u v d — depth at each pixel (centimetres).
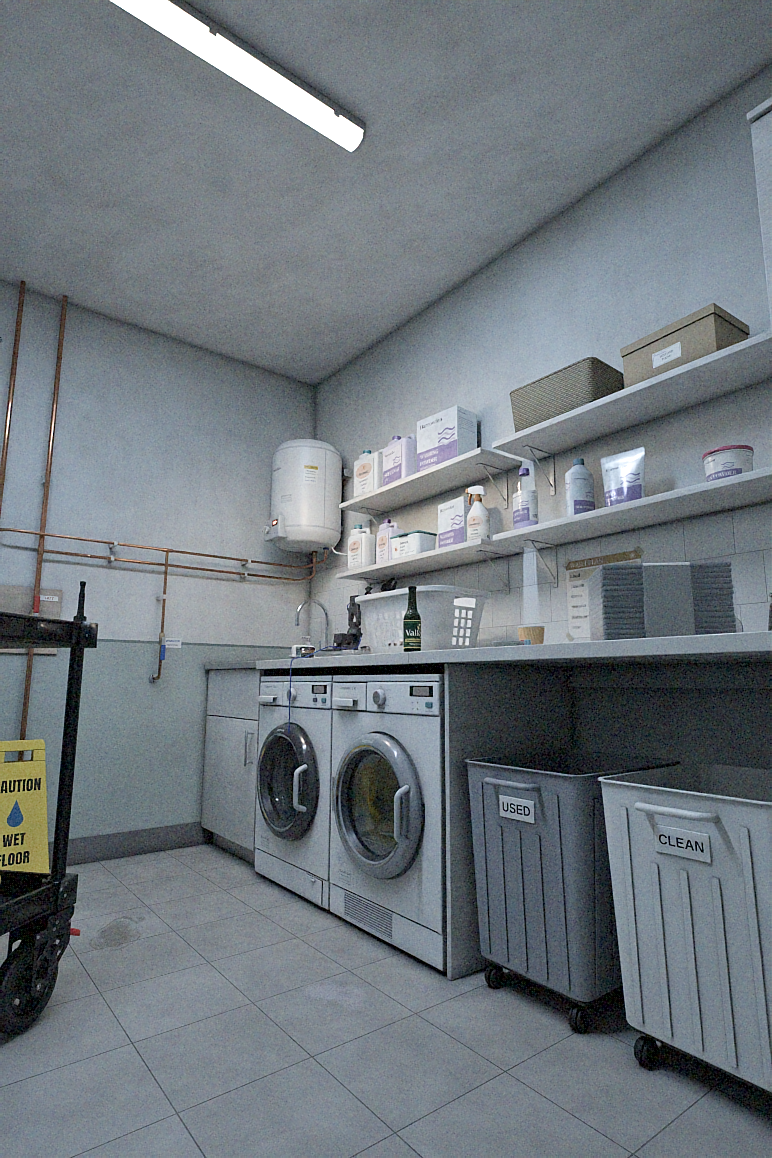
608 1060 137.5
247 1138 113.6
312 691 245.1
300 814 235.0
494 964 172.6
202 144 220.1
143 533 321.1
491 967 171.2
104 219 255.9
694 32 181.8
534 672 211.9
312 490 331.1
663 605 145.0
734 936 121.5
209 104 204.9
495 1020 153.7
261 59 187.7
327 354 360.6
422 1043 143.8
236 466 358.3
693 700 189.5
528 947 160.0
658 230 215.4
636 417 207.5
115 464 316.8
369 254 276.4
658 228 215.5
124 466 319.4
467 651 177.8
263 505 366.0
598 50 187.1
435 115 208.6
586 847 151.4
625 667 205.2
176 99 203.2
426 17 177.9
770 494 171.6
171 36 177.2
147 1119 118.5
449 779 182.6
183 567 326.1
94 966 182.2
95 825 290.8
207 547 341.5
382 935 198.1
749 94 195.0
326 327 333.2
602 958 151.5
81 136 217.1
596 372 206.8
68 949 193.8
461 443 263.8
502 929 166.4
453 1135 114.5
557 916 153.6
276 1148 111.2
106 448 315.0
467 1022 152.7
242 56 184.2
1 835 238.2
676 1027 129.2
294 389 389.5
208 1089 127.3
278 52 187.9
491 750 194.7
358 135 209.8
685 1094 126.2
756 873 119.1
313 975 177.0
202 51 181.0
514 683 205.1
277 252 275.3
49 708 285.1
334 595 355.6
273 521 331.8
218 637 339.0
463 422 266.5
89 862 286.9
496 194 242.3
